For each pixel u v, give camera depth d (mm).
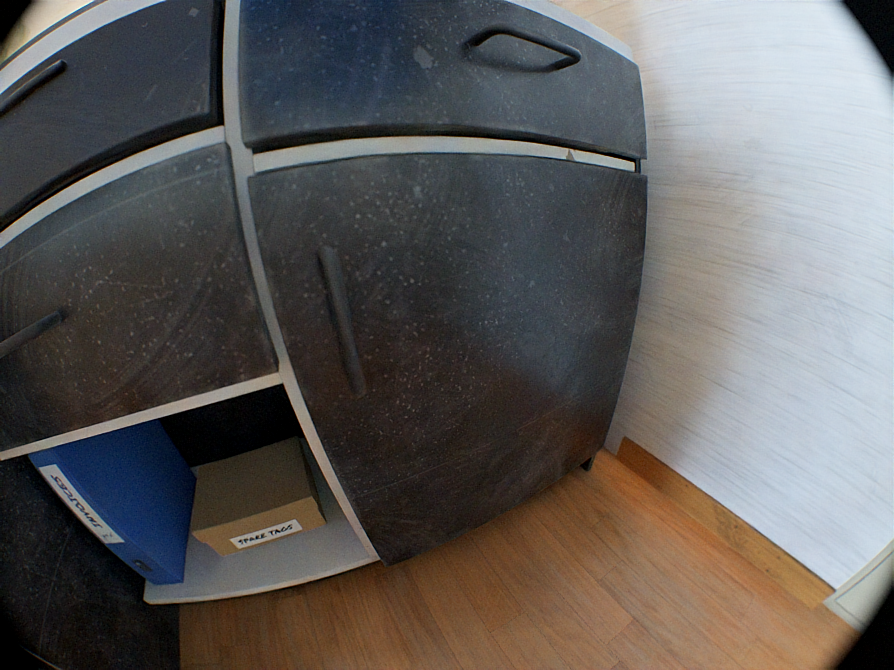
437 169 199
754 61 138
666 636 215
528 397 332
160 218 129
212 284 159
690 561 313
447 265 230
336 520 414
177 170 124
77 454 174
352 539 383
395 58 154
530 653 261
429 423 279
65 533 131
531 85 201
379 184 186
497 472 363
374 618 334
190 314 158
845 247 126
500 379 300
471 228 228
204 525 299
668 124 307
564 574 374
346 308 174
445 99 180
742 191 246
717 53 178
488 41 172
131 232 121
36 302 88
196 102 114
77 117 69
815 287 180
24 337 70
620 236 315
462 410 292
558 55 198
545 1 180
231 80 128
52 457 135
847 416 137
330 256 163
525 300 278
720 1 118
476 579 393
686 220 345
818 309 180
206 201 140
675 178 336
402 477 290
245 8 96
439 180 203
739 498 303
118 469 244
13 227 65
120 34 58
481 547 450
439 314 242
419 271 222
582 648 249
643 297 460
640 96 259
